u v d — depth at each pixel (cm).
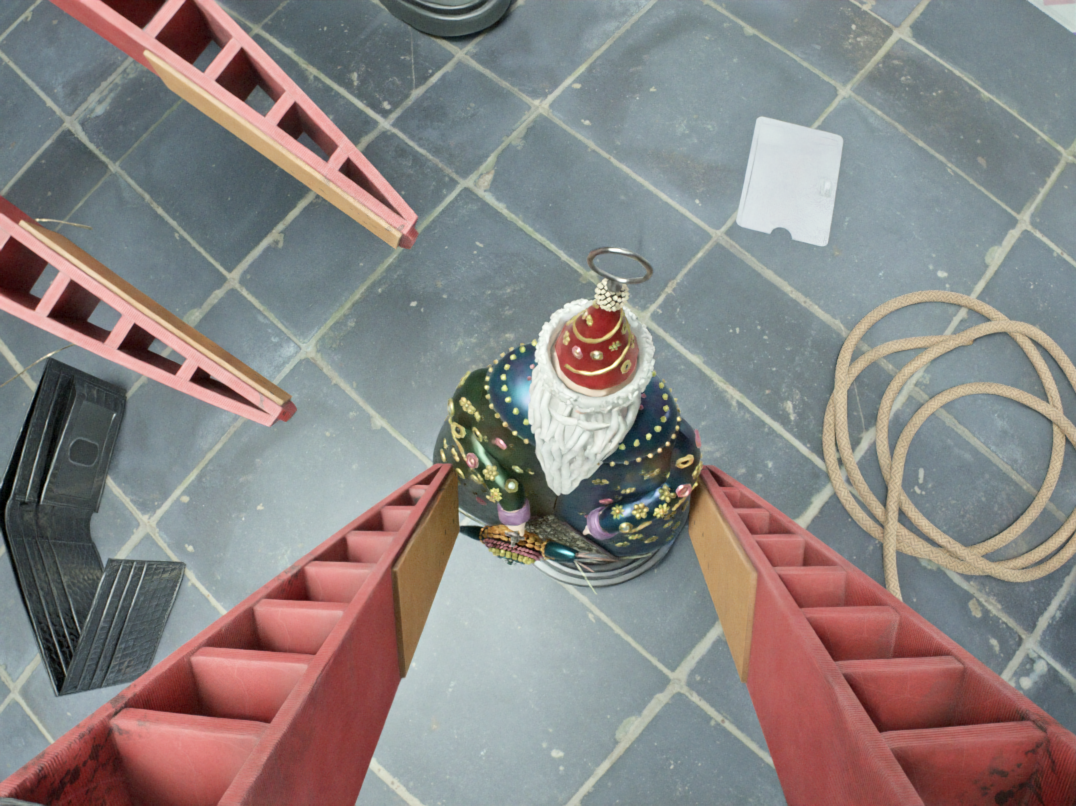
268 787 6.3
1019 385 43.7
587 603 42.6
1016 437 43.0
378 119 50.8
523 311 46.8
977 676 7.6
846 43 50.0
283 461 45.6
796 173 47.7
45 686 43.2
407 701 41.9
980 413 43.5
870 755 6.4
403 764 41.1
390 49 52.1
